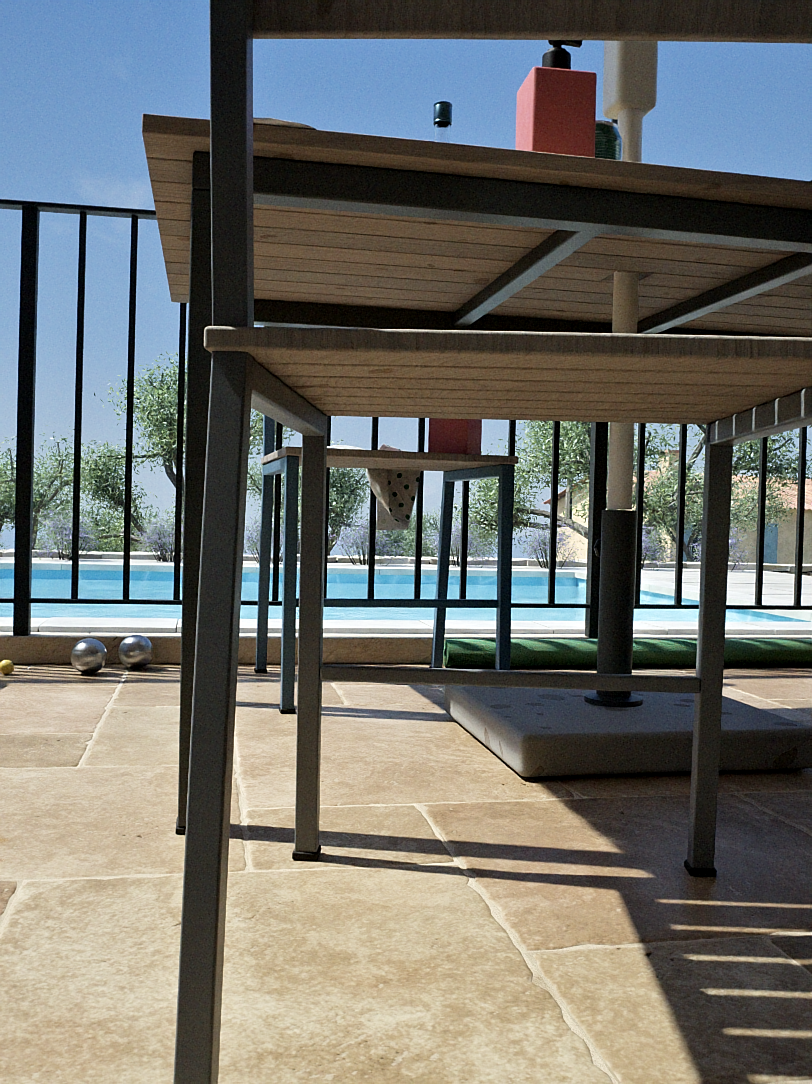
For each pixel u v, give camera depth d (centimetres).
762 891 93.8
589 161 109.1
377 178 108.5
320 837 106.6
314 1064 62.3
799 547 254.1
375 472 215.4
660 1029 67.7
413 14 59.3
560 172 108.7
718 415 89.7
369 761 140.1
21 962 75.0
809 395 68.4
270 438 207.8
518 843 106.3
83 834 105.2
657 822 114.8
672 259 143.5
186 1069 56.3
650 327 183.5
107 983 72.2
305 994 71.5
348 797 122.0
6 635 217.1
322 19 59.6
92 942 79.0
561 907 88.9
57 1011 67.8
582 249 139.7
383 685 202.8
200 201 105.0
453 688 167.7
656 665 236.5
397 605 177.5
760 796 126.9
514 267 148.2
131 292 221.0
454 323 184.3
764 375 64.8
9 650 215.8
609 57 154.3
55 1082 59.3
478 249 141.3
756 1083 61.3
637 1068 62.7
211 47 58.0
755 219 117.3
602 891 93.0
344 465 203.6
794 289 159.4
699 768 97.0
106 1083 59.4
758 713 149.6
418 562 235.1
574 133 115.9
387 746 149.5
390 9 59.3
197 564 105.9
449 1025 67.6
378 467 208.4
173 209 125.9
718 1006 71.1
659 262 145.4
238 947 79.0
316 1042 65.0
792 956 79.8
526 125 117.4
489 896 91.2
